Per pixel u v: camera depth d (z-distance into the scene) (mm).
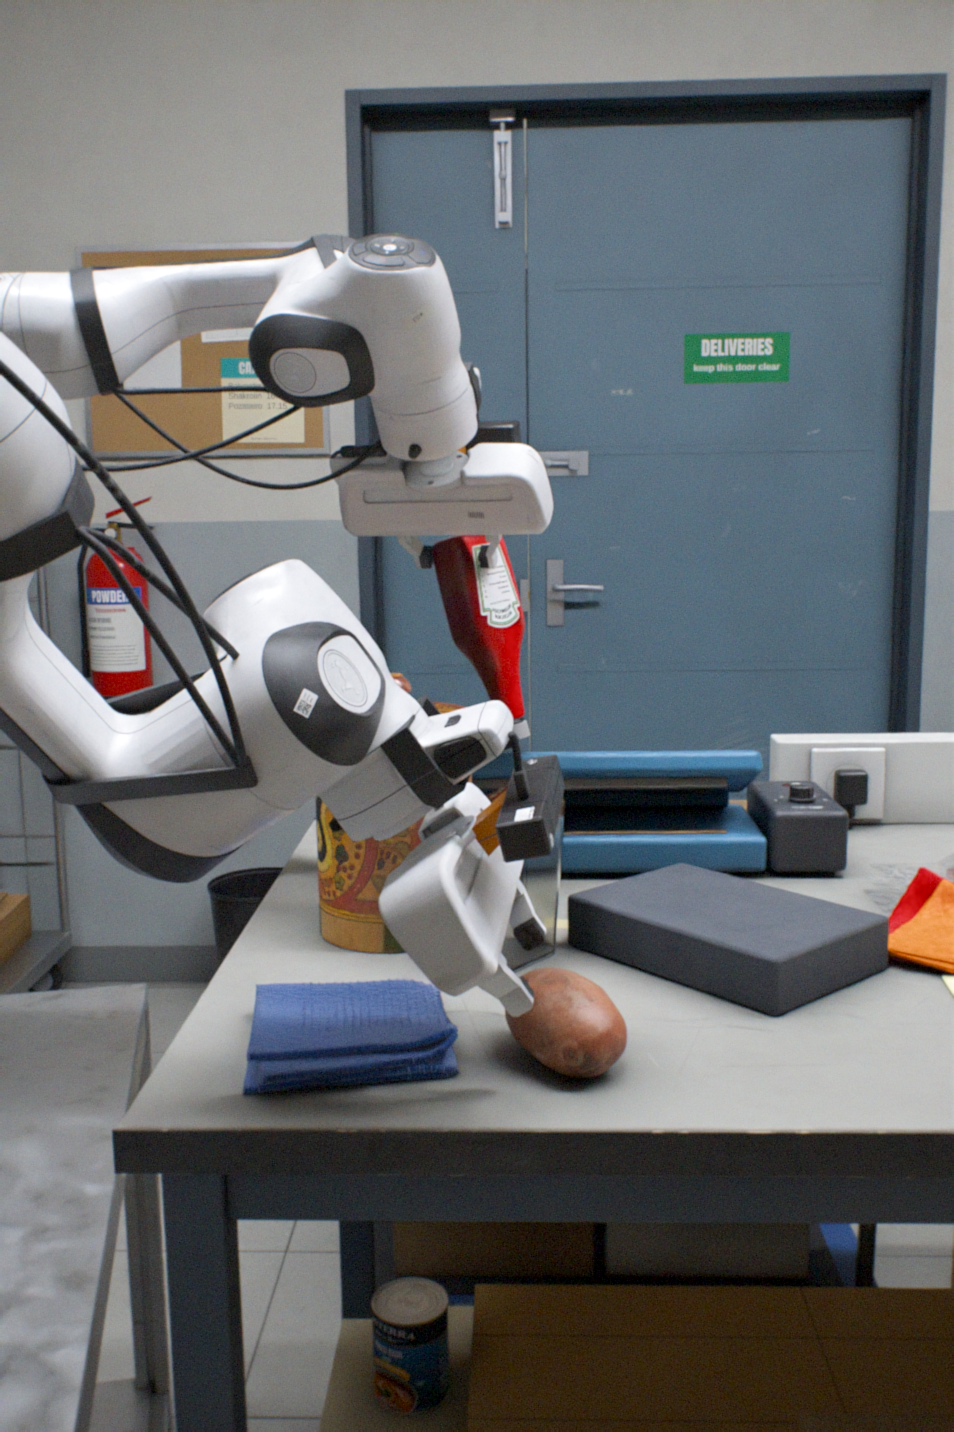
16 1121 1235
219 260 1192
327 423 3169
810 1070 869
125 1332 1976
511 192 3174
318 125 3072
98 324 1121
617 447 3263
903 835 1466
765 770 3386
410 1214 839
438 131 3158
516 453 1178
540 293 3211
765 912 1056
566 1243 1803
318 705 715
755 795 1386
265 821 753
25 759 3352
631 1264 1809
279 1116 816
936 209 3048
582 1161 796
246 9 3036
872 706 3349
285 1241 2213
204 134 3085
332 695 724
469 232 3193
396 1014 923
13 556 620
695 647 3340
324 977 1054
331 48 3043
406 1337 1448
